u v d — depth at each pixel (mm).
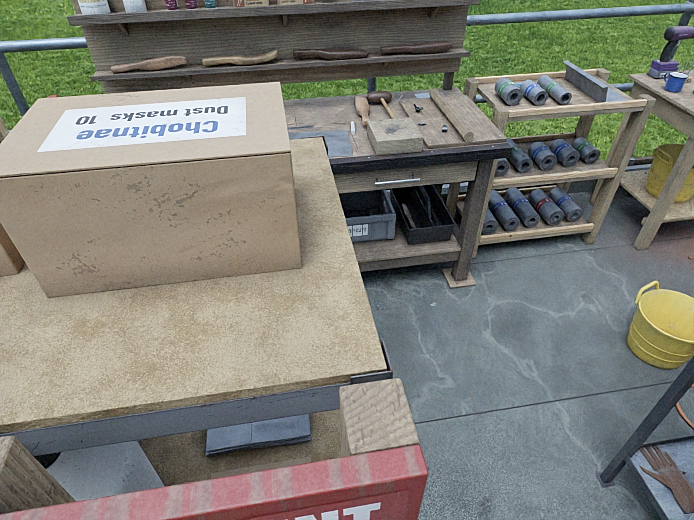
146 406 353
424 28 2254
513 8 16760
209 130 405
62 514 236
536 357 2217
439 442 1899
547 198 2820
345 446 294
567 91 2258
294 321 411
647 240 2751
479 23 2450
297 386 369
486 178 2166
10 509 258
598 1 17568
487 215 2698
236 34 2134
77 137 397
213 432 808
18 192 363
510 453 1862
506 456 1853
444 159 1990
